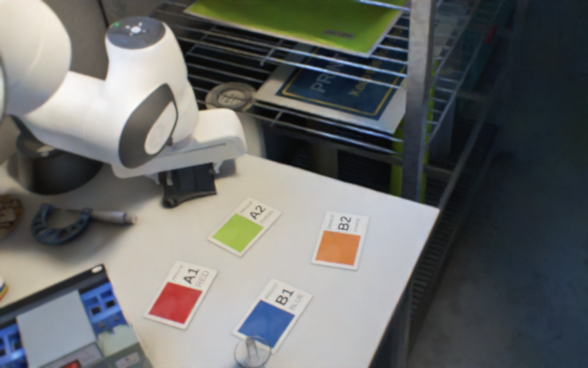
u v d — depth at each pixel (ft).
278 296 2.884
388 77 4.458
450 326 6.085
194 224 3.227
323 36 4.002
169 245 3.144
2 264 3.136
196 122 3.002
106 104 2.492
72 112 2.510
